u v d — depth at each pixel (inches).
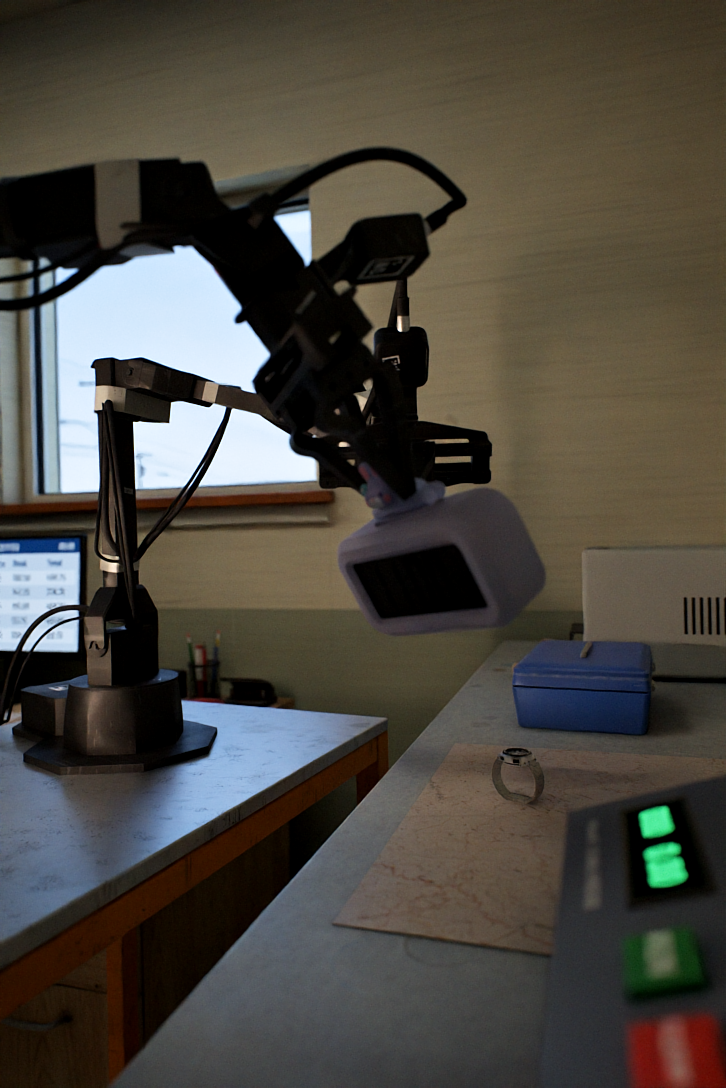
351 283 19.30
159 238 16.13
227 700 70.71
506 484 70.41
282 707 71.66
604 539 67.82
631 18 66.74
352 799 75.28
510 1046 14.22
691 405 65.54
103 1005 50.00
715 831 12.00
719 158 64.70
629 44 66.81
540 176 69.23
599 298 67.76
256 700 70.78
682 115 65.55
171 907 53.32
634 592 49.12
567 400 68.68
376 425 25.85
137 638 34.72
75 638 74.52
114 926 21.23
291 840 77.31
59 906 19.55
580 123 68.12
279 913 19.50
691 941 8.93
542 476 69.41
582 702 36.61
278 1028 14.90
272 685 77.80
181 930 54.52
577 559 68.54
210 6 79.26
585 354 68.17
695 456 65.48
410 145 72.89
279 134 77.02
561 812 26.02
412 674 73.30
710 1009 7.88
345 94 74.84
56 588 75.43
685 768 30.57
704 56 64.99
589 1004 8.66
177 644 81.13
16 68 86.84
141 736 32.65
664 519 66.29
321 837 76.32
